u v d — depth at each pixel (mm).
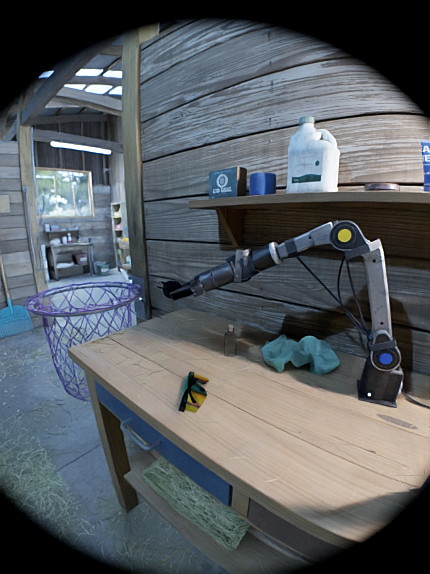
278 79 710
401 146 562
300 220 789
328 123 661
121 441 935
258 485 373
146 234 1313
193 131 969
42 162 5477
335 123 649
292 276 853
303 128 619
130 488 1016
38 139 4056
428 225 571
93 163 6457
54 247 5617
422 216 576
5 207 2511
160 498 884
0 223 2529
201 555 859
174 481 890
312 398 579
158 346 838
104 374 675
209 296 1124
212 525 739
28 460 1248
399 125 548
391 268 655
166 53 949
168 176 1115
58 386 1945
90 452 1355
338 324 788
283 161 776
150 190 1215
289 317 895
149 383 639
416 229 592
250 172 859
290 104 712
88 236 6704
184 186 1068
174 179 1096
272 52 689
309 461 412
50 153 5562
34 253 2870
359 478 369
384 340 504
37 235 2832
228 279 657
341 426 488
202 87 888
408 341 663
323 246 763
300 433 477
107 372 685
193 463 523
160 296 1360
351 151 645
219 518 754
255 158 834
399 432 456
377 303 511
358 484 359
